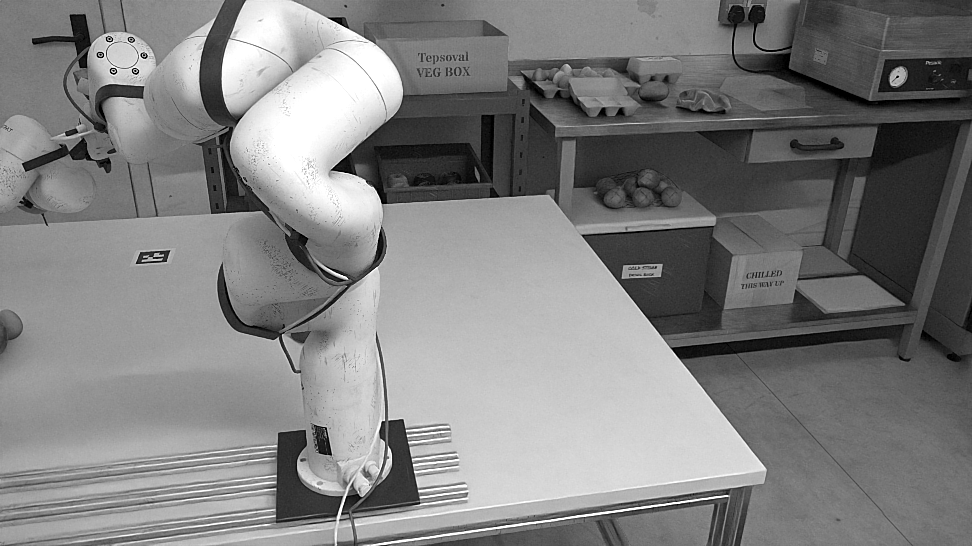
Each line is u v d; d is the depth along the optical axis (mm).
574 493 1101
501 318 1529
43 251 1751
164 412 1244
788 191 3065
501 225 1934
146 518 1042
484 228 1915
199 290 1605
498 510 1080
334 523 1041
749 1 2655
